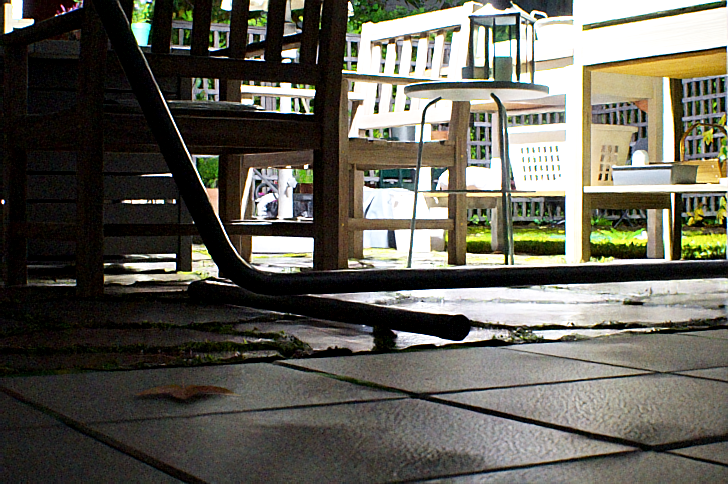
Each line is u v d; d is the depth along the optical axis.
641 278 2.662
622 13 4.354
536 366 1.573
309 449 1.032
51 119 2.887
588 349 1.768
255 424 1.152
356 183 4.818
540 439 1.079
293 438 1.082
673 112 4.783
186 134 2.861
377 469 0.953
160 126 2.100
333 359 1.642
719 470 0.940
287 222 3.218
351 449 1.033
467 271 2.430
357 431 1.119
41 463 0.963
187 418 1.182
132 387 1.382
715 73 4.581
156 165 3.766
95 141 2.726
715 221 13.207
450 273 2.407
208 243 2.159
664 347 1.788
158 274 3.745
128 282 3.347
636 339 1.899
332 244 3.085
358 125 4.813
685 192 4.443
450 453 1.017
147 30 5.835
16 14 6.855
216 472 0.938
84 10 2.702
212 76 2.889
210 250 2.165
